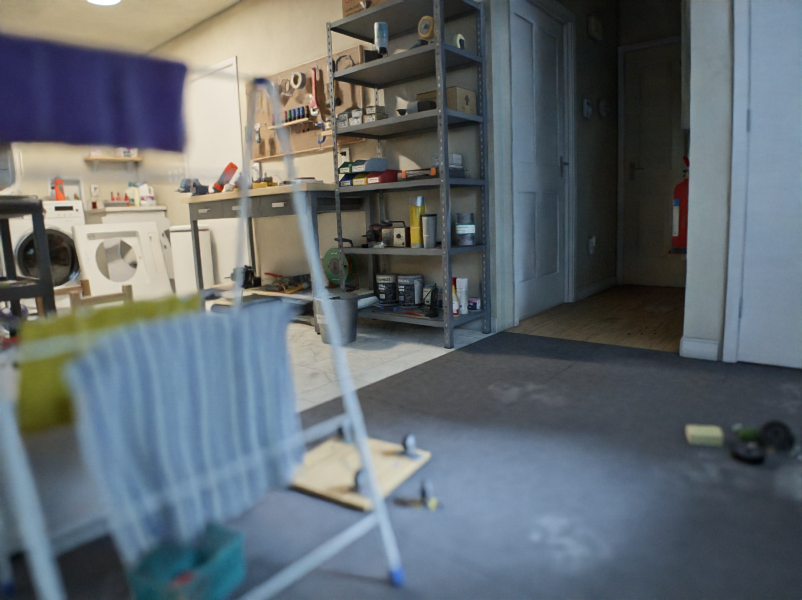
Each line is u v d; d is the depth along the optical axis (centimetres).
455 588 97.0
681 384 202.0
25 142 72.1
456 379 222.2
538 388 206.3
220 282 489.1
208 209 376.2
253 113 102.8
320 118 367.3
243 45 416.0
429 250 271.7
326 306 99.5
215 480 82.2
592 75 395.3
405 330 320.1
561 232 380.6
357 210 351.3
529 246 344.7
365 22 294.1
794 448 140.2
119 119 79.9
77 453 116.7
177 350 76.5
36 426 84.3
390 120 275.4
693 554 102.0
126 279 492.8
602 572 98.9
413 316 289.2
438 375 228.8
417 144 320.2
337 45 350.4
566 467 141.7
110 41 479.0
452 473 141.7
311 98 362.8
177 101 86.5
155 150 85.9
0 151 376.1
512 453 151.8
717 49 212.2
